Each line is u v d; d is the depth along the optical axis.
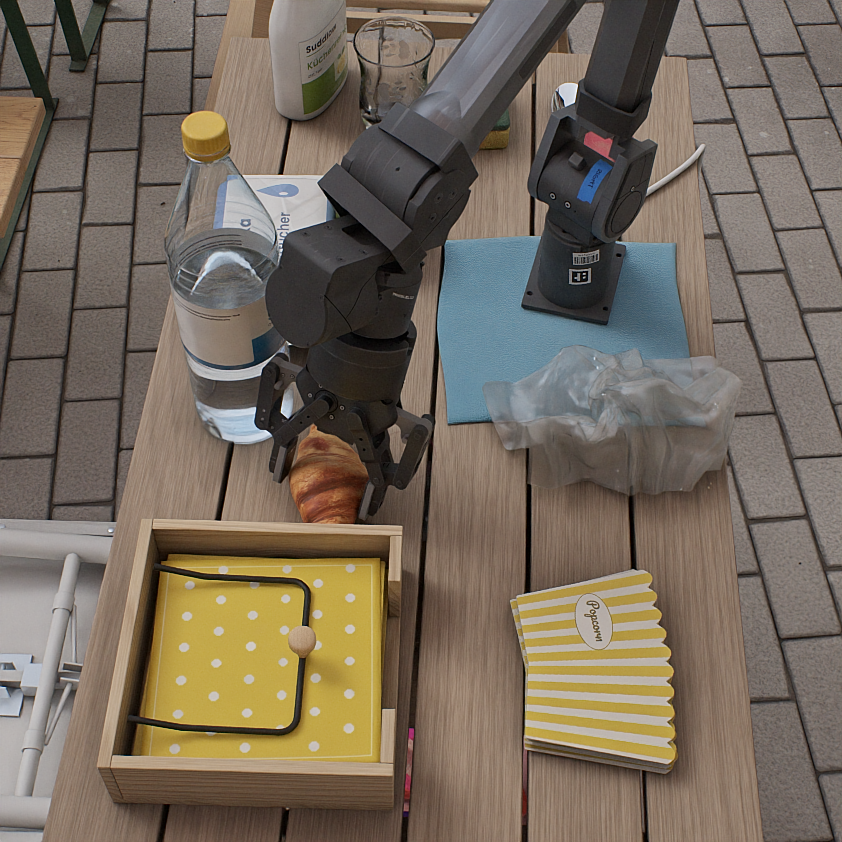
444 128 0.878
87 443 2.053
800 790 1.729
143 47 2.647
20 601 1.863
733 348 2.187
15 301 2.236
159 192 2.395
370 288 0.904
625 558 1.052
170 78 2.590
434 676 0.988
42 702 1.711
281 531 0.991
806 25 2.723
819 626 1.875
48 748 1.732
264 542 1.003
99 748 0.951
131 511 1.074
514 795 0.933
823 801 1.724
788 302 2.251
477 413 1.136
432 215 0.889
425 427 0.996
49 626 1.840
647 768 0.942
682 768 0.947
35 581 1.883
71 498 1.991
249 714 0.928
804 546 1.955
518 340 1.187
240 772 0.878
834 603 1.902
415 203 0.870
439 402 1.145
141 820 0.919
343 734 0.920
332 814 0.923
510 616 1.020
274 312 0.907
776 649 1.853
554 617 0.994
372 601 0.984
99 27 2.678
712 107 2.556
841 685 1.821
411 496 1.086
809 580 1.920
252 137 1.350
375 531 0.992
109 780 0.895
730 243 2.334
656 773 0.944
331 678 0.945
